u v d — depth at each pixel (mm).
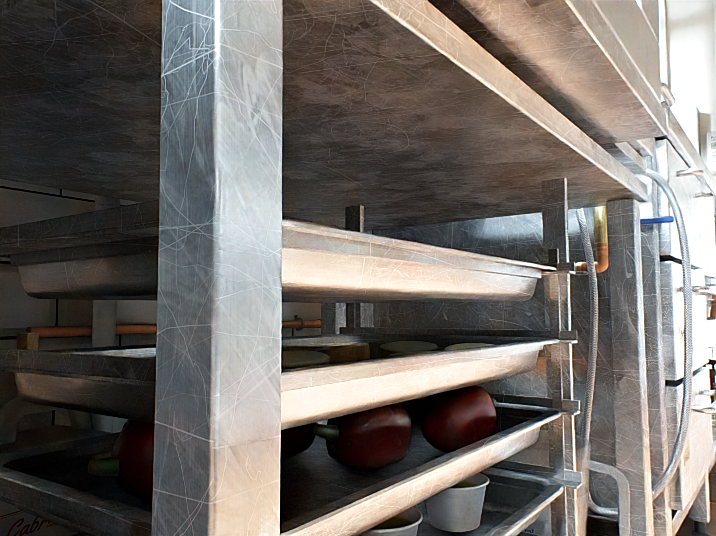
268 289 263
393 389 452
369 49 384
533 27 443
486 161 673
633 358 885
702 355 1300
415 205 949
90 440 558
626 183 812
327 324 1229
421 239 1327
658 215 1051
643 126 683
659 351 1003
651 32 690
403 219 1094
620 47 529
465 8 415
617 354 898
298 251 368
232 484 242
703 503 1376
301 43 376
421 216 1060
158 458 254
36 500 375
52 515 363
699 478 1170
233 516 242
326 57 396
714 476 1920
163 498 251
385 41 373
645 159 929
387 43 376
